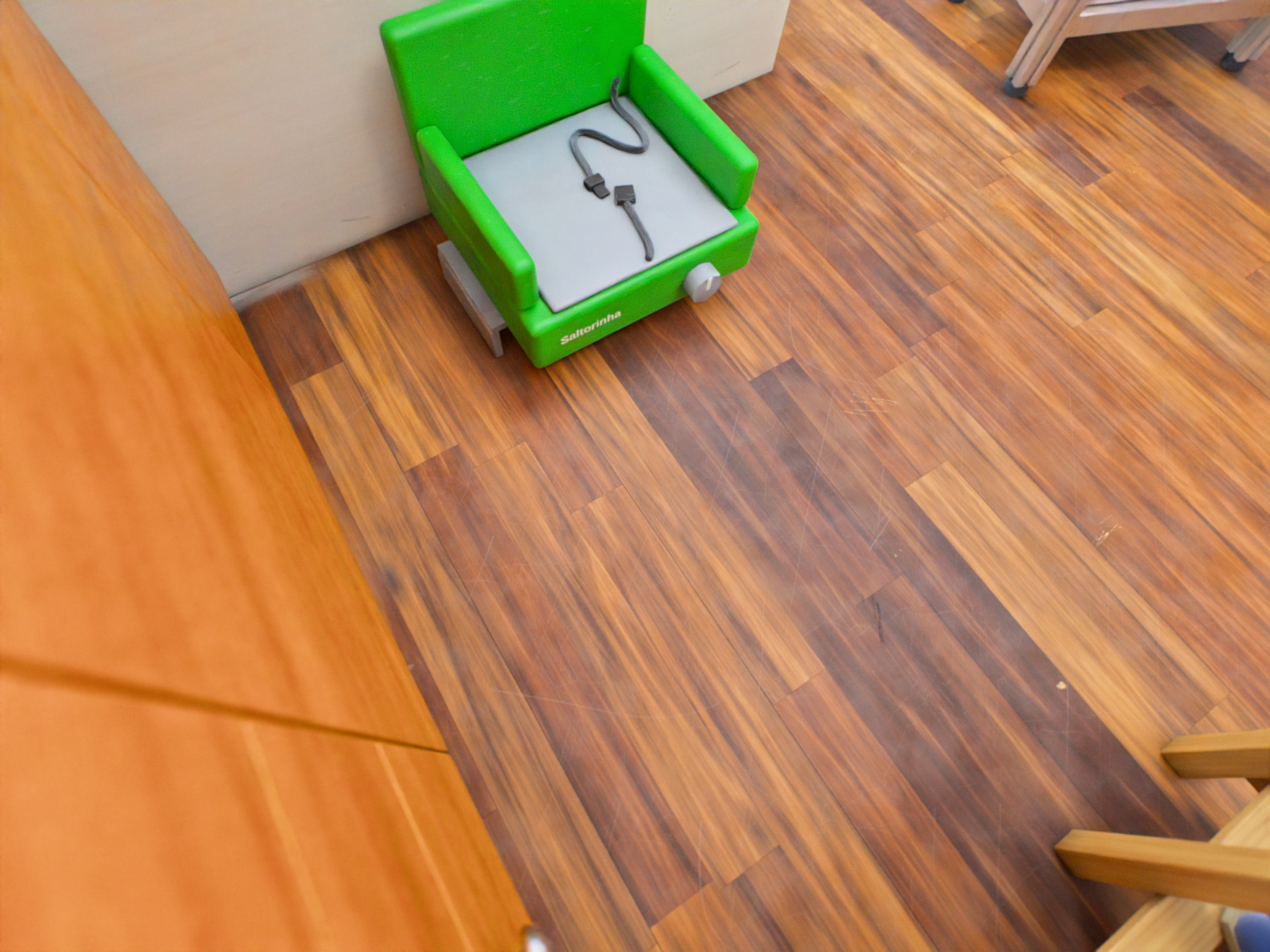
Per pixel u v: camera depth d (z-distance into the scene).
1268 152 1.162
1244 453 0.914
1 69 0.425
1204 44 1.279
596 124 0.926
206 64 0.718
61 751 0.163
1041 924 0.680
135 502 0.276
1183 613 0.819
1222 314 1.012
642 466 0.875
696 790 0.719
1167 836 0.717
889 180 1.103
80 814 0.158
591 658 0.772
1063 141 1.156
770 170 1.103
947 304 1.002
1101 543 0.853
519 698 0.751
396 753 0.464
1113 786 0.736
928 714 0.760
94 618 0.205
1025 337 0.982
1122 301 1.015
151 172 0.773
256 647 0.320
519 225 0.847
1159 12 1.101
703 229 0.855
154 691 0.218
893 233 1.056
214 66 0.723
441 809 0.504
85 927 0.142
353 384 0.910
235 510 0.404
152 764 0.194
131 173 0.666
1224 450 0.915
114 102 0.700
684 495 0.860
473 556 0.817
